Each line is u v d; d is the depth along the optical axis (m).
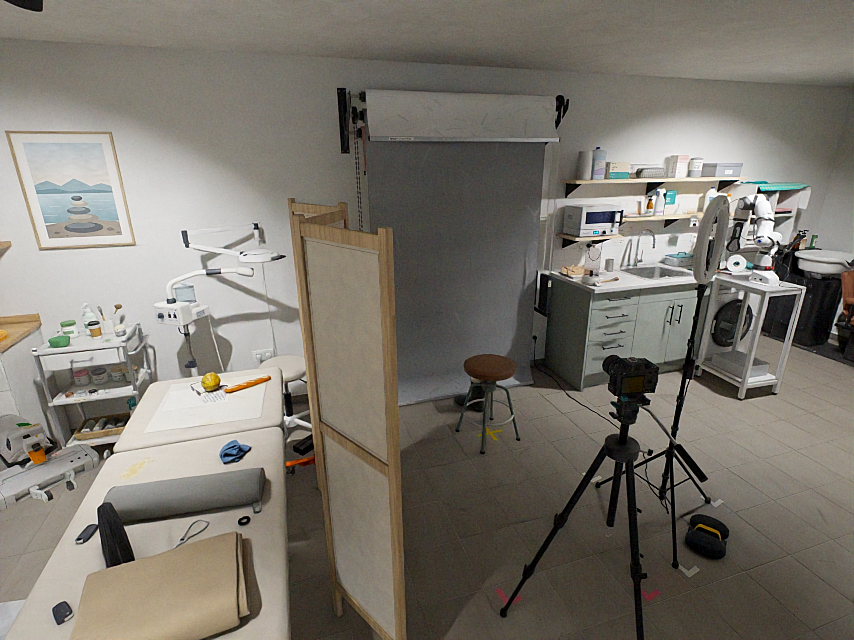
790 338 3.567
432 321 3.546
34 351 2.611
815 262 4.413
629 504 1.472
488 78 3.363
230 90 2.892
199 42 2.613
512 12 2.135
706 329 3.902
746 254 4.715
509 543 2.302
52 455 1.093
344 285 1.320
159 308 2.768
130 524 1.510
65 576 1.322
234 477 1.609
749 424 3.321
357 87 3.112
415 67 3.186
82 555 1.391
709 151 4.175
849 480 2.733
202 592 1.160
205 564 1.247
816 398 3.676
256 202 3.137
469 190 3.312
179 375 3.332
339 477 1.634
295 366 3.083
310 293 1.466
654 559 2.202
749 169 4.384
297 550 2.271
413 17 2.196
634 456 1.472
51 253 2.864
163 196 2.956
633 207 4.098
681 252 4.257
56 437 3.005
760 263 3.524
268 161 3.082
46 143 2.682
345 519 1.681
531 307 3.785
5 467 1.118
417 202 3.222
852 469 2.830
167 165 2.911
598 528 2.391
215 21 2.232
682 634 1.853
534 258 3.651
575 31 2.455
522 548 2.271
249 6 2.024
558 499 2.599
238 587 1.193
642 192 4.086
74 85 2.649
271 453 1.875
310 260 1.419
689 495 2.622
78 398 2.754
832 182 4.727
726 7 2.090
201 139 2.925
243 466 1.796
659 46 2.791
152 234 3.003
